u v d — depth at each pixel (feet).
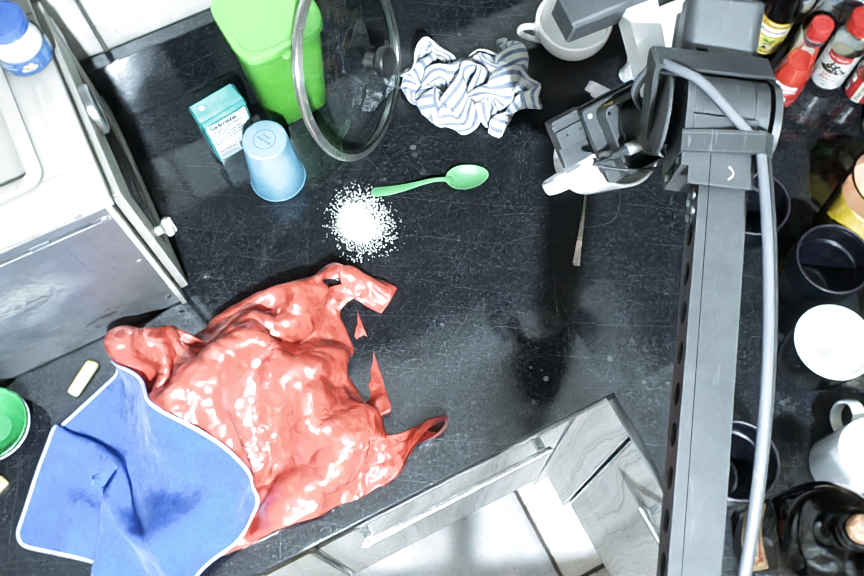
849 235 3.338
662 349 3.498
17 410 3.392
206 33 3.681
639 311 3.556
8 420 3.407
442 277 3.626
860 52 3.729
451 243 3.678
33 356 3.433
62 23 3.381
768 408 1.733
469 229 3.699
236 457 3.196
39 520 3.310
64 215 2.720
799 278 3.297
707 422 1.844
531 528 5.813
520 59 3.784
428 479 3.340
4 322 3.120
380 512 3.309
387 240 3.687
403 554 5.773
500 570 5.725
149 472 3.288
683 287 1.983
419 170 3.802
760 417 1.734
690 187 2.049
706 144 1.923
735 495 3.227
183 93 3.940
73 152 2.797
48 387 3.499
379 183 3.784
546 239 3.675
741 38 2.157
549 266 3.633
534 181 3.771
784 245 3.643
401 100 3.926
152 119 3.920
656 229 3.680
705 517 1.800
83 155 2.793
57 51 3.020
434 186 3.773
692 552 1.786
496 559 5.749
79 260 2.999
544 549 5.766
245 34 3.387
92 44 3.543
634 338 3.517
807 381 3.218
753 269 3.609
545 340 3.522
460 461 3.361
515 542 5.784
